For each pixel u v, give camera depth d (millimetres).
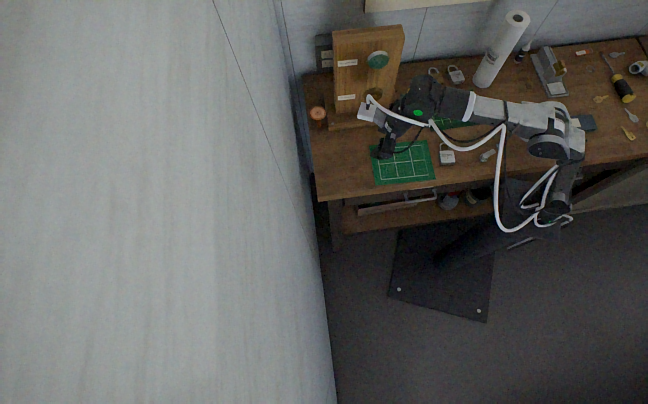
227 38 275
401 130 737
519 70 1141
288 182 638
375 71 896
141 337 103
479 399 1587
